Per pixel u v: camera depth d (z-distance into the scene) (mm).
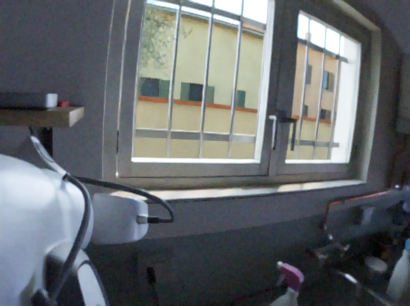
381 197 1197
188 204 691
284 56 826
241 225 784
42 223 131
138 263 621
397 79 1092
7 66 437
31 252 113
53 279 120
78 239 135
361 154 1107
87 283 149
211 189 767
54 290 108
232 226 770
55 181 189
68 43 492
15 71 448
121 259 635
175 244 697
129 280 655
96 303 152
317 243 986
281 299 672
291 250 917
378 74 1004
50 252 130
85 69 520
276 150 879
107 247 613
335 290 954
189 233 709
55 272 123
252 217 797
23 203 115
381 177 1155
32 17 442
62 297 119
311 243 966
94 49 520
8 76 443
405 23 1080
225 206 745
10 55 436
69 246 155
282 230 871
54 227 146
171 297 724
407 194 1406
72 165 544
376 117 1035
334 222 1014
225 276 798
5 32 419
